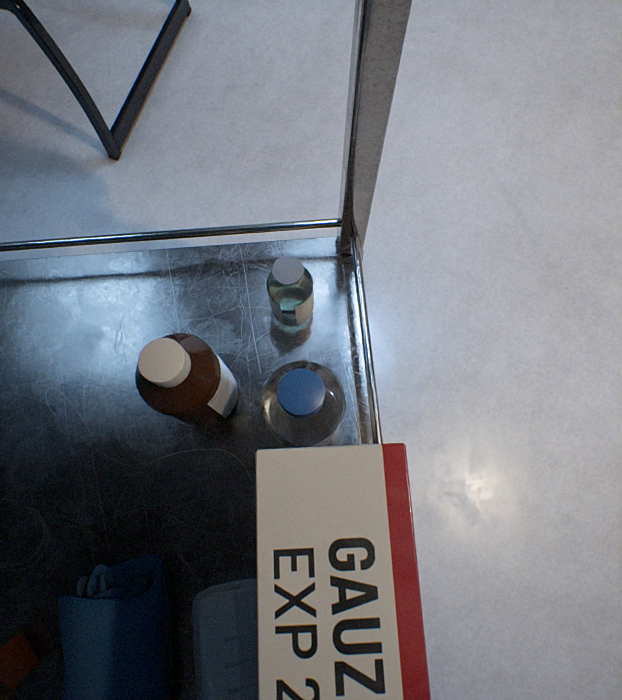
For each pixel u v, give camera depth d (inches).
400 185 35.64
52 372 21.02
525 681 26.73
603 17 40.38
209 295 22.08
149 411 20.56
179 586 18.66
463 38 39.65
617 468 30.00
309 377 14.77
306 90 38.05
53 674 17.80
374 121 14.42
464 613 27.66
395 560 8.07
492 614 27.66
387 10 11.04
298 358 21.26
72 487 19.67
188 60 38.83
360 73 12.68
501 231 34.62
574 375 31.65
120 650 16.47
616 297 33.23
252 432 20.34
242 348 21.38
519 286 33.41
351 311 21.90
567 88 38.26
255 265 22.52
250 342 21.46
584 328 32.58
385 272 33.65
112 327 21.62
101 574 18.31
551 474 29.87
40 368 21.06
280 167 36.02
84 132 36.81
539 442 30.41
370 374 18.87
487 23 40.12
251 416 20.53
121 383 20.90
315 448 8.59
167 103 37.62
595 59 39.11
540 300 33.13
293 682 7.56
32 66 38.57
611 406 31.09
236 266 22.50
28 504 19.47
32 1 40.52
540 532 28.91
